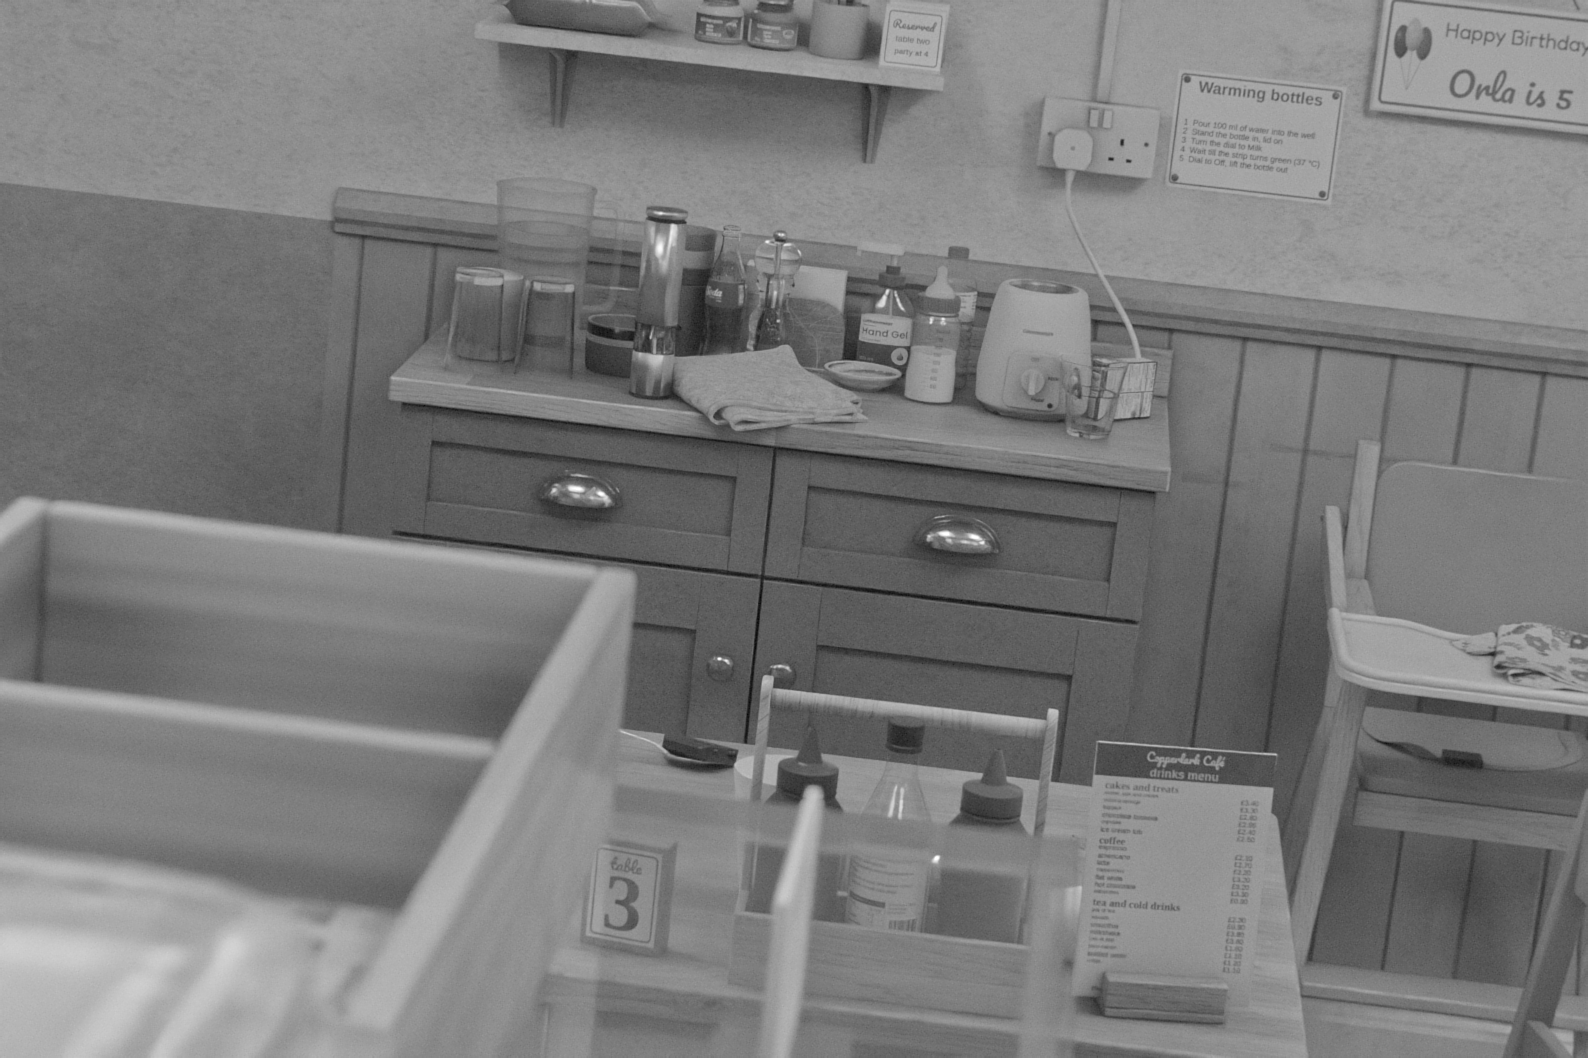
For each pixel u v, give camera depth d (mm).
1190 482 4907
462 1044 650
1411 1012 5034
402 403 4524
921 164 4847
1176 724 4979
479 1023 670
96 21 4900
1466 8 4724
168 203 4945
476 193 4906
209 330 4977
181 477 5025
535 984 749
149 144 4930
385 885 713
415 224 4904
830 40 4713
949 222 4860
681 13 4831
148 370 4996
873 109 4812
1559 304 4814
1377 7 4753
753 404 4458
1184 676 4964
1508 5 4719
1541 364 4823
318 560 847
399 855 712
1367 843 4992
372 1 4863
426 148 4899
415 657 850
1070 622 4508
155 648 855
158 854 716
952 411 4642
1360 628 4420
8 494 5051
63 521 851
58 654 858
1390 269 4824
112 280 4974
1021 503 4482
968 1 4796
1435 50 4739
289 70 4892
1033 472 4460
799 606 4533
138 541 850
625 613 838
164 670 856
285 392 4987
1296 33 4769
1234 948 3110
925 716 3085
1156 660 4963
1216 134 4803
